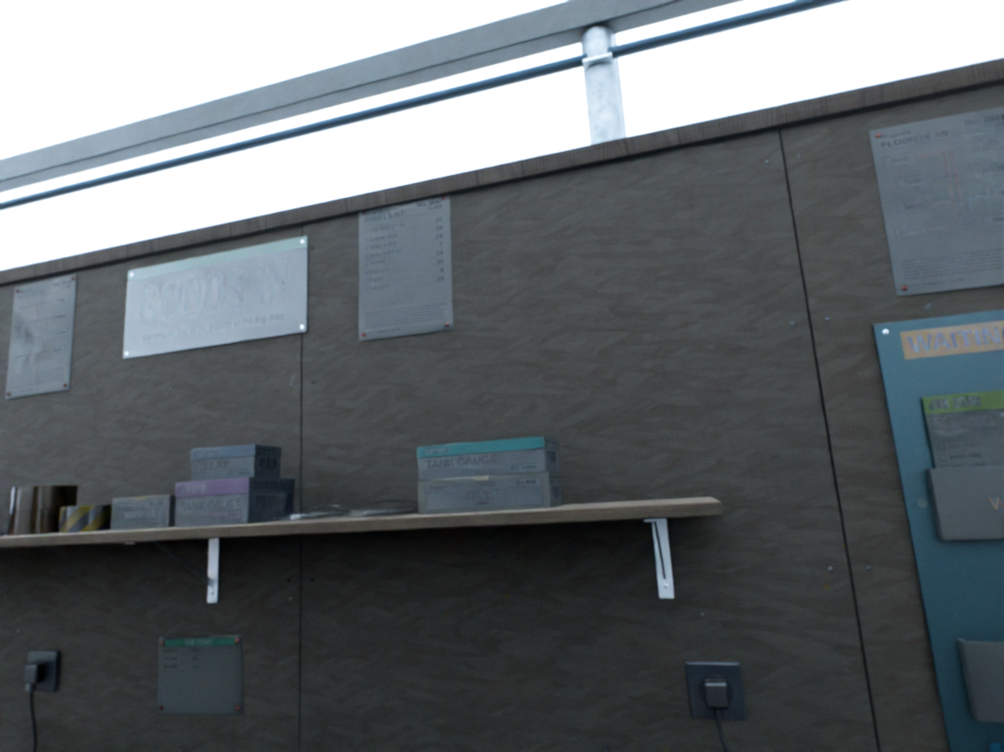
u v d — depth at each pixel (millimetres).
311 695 1143
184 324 1375
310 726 1134
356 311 1256
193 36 2096
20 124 2280
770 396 1002
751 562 969
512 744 1026
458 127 1732
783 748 914
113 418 1394
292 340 1290
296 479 1230
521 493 924
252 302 1331
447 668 1079
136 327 1415
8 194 2233
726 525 988
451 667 1077
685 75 1559
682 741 954
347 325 1257
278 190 1883
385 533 1155
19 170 1719
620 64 1615
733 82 1520
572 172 1170
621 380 1076
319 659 1151
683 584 992
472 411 1147
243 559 1234
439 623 1096
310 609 1173
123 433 1378
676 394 1045
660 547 923
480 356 1161
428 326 1199
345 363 1243
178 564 1277
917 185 989
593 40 1281
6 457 1469
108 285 1468
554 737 1009
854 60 1445
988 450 890
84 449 1403
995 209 951
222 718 1188
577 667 1017
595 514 806
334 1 1939
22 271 1545
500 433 1124
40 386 1471
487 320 1169
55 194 1691
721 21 1214
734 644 956
